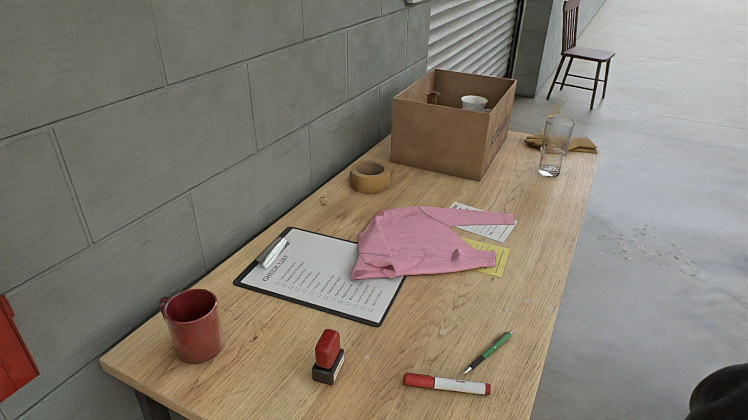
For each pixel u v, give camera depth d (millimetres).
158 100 806
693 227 2730
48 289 716
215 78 907
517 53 4563
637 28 7918
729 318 2102
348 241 1088
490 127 1299
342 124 1392
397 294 941
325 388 751
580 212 1224
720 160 3519
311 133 1256
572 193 1309
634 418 1667
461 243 1090
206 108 906
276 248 1042
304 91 1179
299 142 1216
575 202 1267
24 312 693
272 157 1130
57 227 704
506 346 833
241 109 993
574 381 1797
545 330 868
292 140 1186
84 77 684
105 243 784
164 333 843
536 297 943
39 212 675
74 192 714
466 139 1313
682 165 3433
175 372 772
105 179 755
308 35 1135
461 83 1610
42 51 626
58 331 749
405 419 708
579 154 1530
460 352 819
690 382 1803
